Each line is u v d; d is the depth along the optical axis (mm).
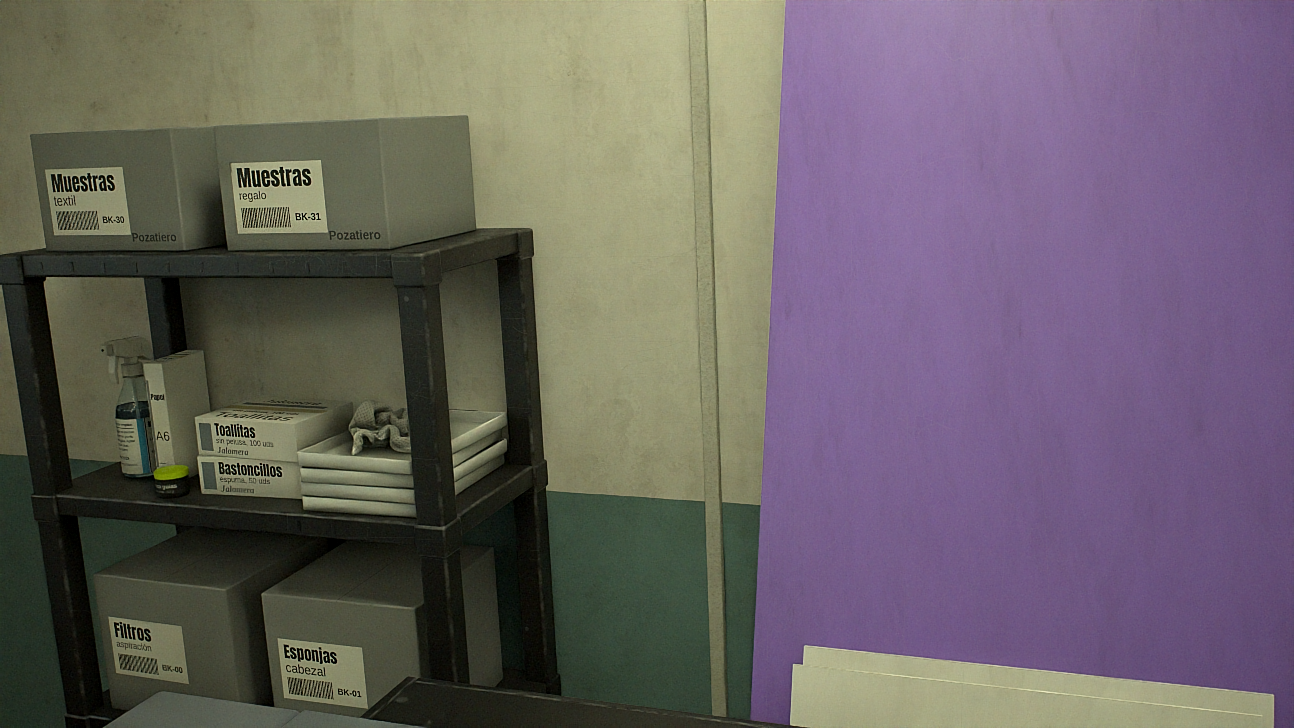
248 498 1890
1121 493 1465
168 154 1780
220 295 2226
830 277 1605
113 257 1821
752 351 1908
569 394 2030
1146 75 1496
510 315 1958
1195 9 1484
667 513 2015
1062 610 1475
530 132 1957
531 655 2079
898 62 1599
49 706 2596
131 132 1795
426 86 2001
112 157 1817
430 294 1667
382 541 1765
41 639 2562
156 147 1785
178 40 2143
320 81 2065
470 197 1919
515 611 2154
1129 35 1506
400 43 2001
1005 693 1474
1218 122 1464
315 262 1704
